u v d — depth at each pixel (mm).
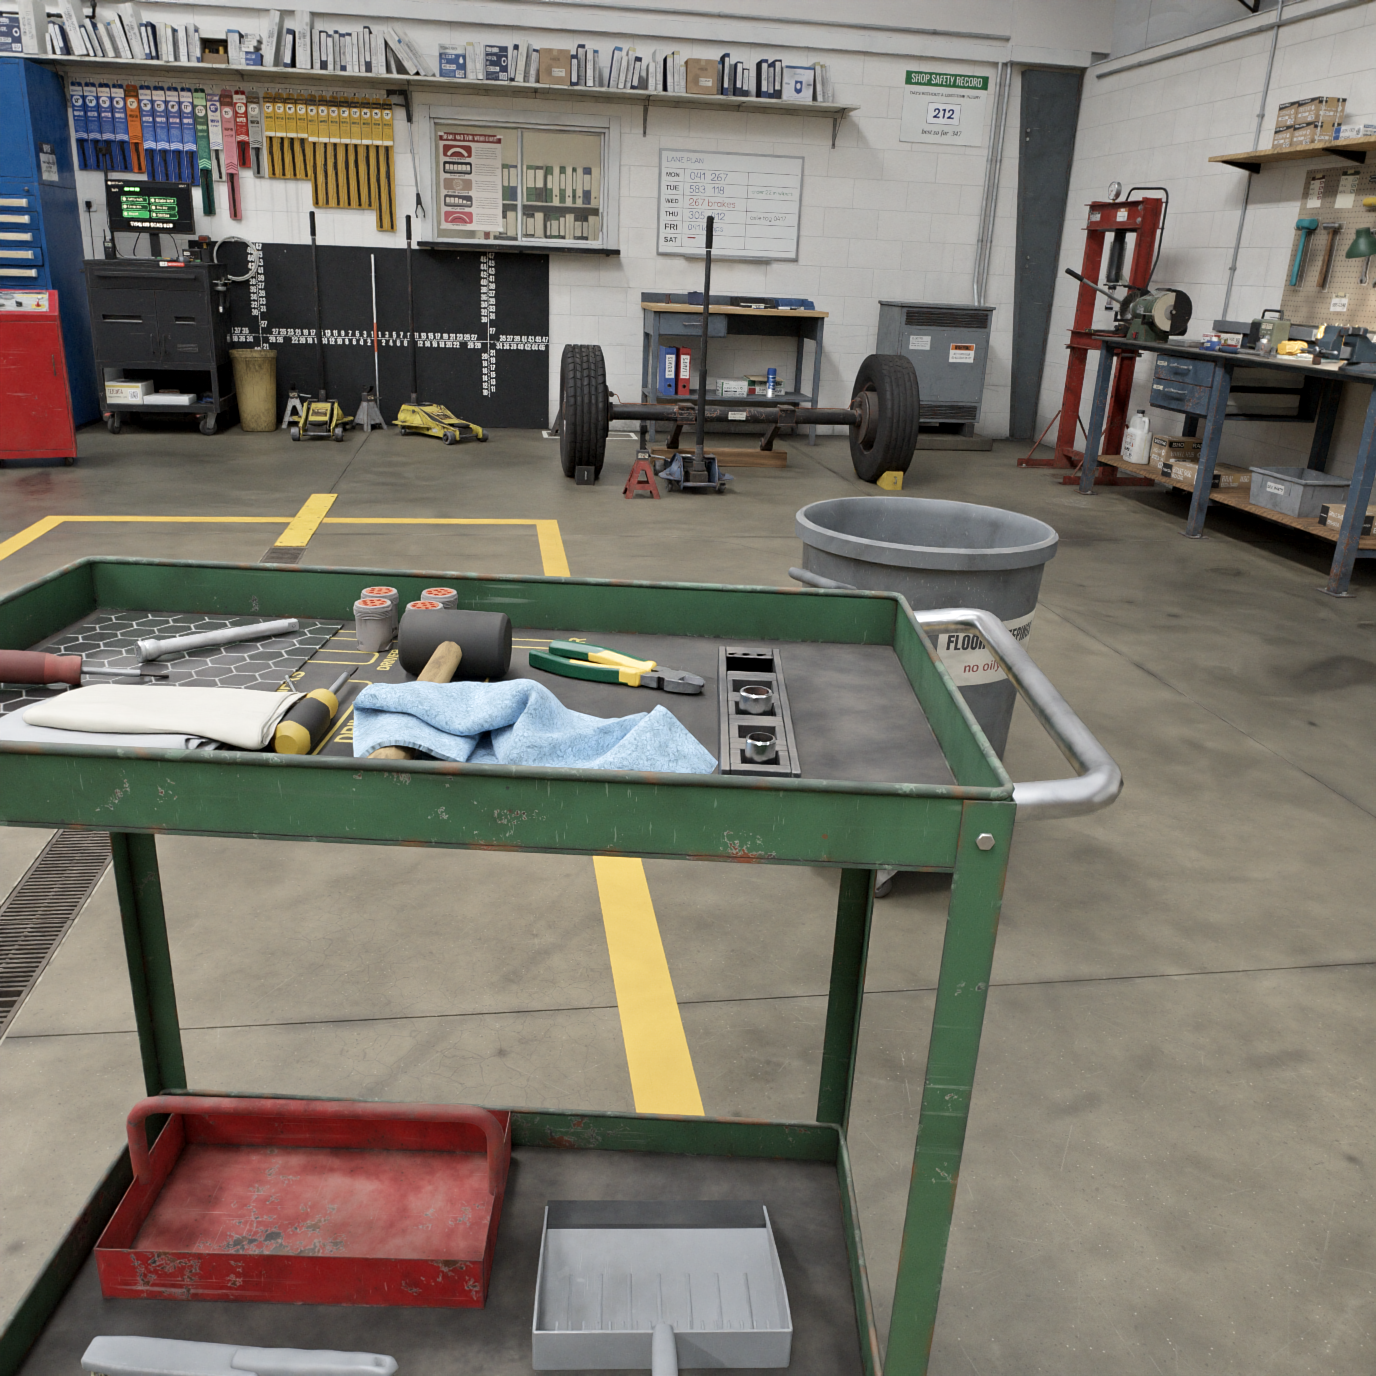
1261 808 2862
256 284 8068
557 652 1076
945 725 907
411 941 2154
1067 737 820
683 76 7774
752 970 2112
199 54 7313
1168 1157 1699
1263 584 5053
